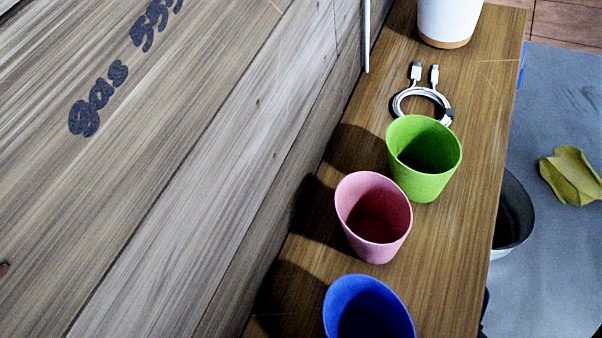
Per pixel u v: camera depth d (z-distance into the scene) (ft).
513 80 1.701
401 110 1.752
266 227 1.306
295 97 1.271
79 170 0.583
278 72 1.112
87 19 0.537
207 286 1.033
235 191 1.048
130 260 0.731
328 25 1.392
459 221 1.373
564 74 3.211
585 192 2.494
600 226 2.416
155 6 0.632
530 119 3.026
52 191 0.550
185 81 0.755
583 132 2.848
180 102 0.756
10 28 0.451
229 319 1.208
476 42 1.901
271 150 1.199
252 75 0.982
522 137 2.946
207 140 0.869
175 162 0.786
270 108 1.121
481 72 1.774
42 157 0.524
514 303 2.280
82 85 0.554
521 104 3.132
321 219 1.512
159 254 0.809
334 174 1.628
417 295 1.258
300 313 1.312
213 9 0.781
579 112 2.958
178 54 0.719
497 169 1.460
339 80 1.663
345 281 1.124
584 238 2.399
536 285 2.308
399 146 1.507
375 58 2.011
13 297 0.533
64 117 0.540
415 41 2.015
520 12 1.956
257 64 0.992
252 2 0.904
